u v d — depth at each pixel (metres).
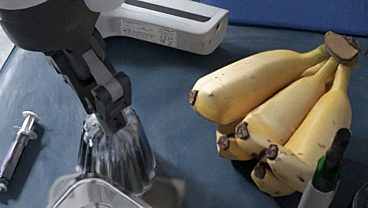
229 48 0.755
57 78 0.771
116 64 0.767
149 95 0.742
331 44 0.611
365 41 0.733
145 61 0.763
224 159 0.693
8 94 0.770
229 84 0.627
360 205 0.587
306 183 0.586
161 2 0.730
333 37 0.613
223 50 0.755
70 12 0.475
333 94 0.601
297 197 0.661
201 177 0.687
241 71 0.629
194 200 0.677
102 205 0.682
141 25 0.737
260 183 0.634
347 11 0.751
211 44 0.731
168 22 0.721
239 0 0.780
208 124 0.714
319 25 0.747
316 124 0.591
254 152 0.615
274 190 0.635
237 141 0.622
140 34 0.750
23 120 0.750
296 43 0.745
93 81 0.547
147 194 0.687
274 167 0.590
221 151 0.658
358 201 0.588
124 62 0.767
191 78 0.744
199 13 0.716
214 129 0.710
